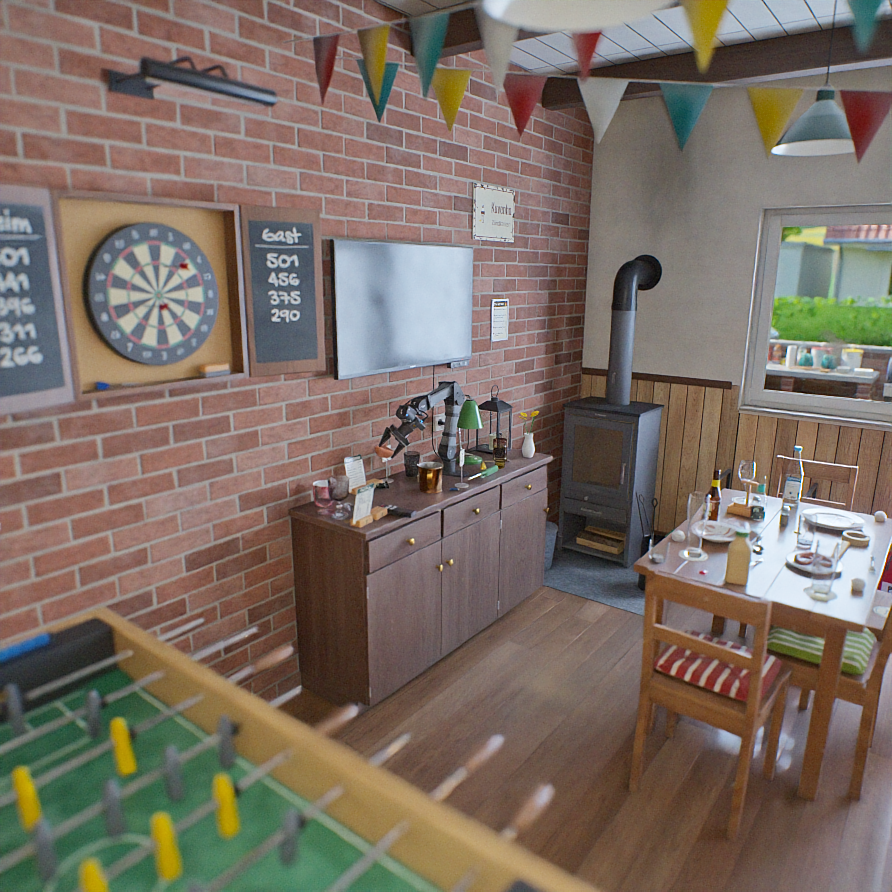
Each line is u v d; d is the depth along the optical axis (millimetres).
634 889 2035
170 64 1700
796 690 3033
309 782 1307
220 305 2399
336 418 2973
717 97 3947
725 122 3949
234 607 2686
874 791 2423
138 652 1653
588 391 4825
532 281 4099
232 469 2579
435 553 2976
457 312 3429
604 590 4000
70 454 2084
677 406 4458
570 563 4374
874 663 2412
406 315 3123
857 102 2126
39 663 1576
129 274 2082
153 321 2169
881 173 3541
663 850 2177
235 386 2530
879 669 2260
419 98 3069
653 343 4473
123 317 2089
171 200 2124
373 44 2033
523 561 3643
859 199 3625
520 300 4028
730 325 4159
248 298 2406
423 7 2835
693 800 2390
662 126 4167
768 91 2190
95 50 1952
